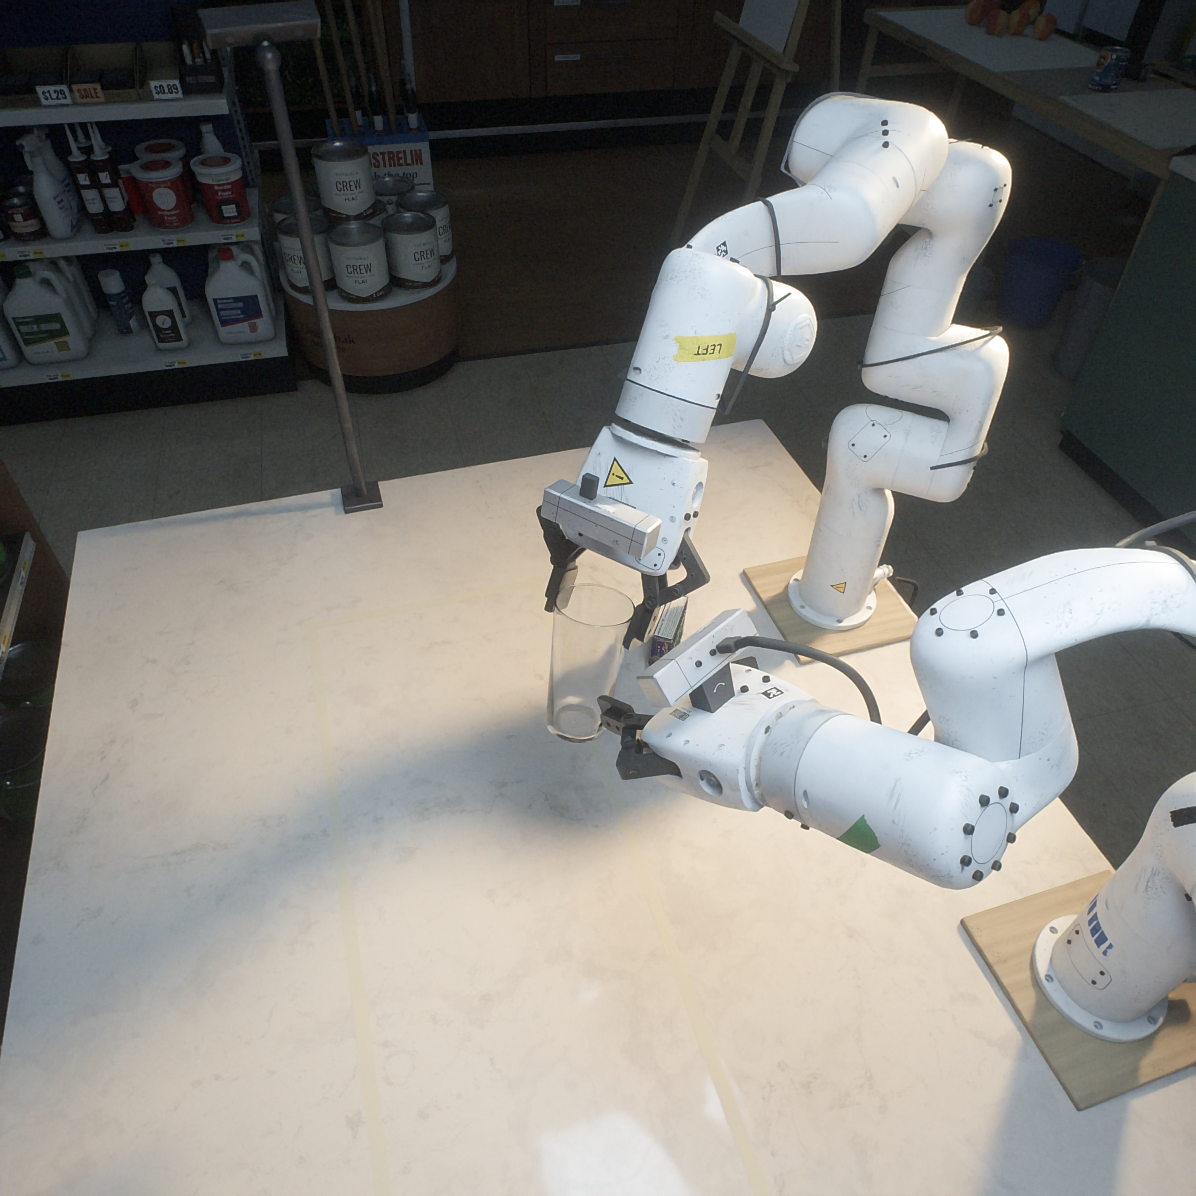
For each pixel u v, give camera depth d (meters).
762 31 3.177
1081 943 0.849
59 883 0.959
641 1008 0.881
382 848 0.998
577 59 4.493
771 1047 0.858
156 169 2.589
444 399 3.056
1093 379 2.717
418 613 1.258
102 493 2.649
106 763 1.068
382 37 2.956
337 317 2.850
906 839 0.476
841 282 3.770
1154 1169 0.793
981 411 0.997
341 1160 0.783
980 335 0.992
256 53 0.983
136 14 2.561
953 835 0.461
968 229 0.914
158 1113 0.805
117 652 1.193
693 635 0.621
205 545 1.348
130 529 1.370
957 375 0.989
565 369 3.215
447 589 1.294
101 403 2.912
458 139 4.629
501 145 4.706
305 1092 0.820
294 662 1.188
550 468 1.507
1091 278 3.196
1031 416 3.071
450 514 1.415
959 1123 0.815
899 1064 0.850
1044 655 0.465
